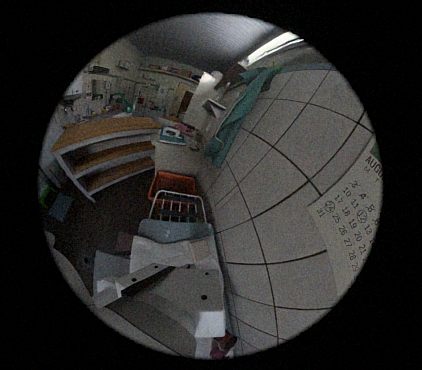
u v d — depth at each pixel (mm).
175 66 897
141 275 50
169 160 756
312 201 99
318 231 71
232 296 167
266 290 98
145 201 988
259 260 168
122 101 895
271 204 195
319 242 61
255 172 268
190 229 316
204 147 886
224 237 340
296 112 119
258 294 106
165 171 851
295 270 76
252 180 275
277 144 195
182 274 76
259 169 254
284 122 164
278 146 192
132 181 1032
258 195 242
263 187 230
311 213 96
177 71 988
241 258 225
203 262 243
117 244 466
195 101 1084
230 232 315
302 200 121
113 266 131
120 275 126
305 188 118
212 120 932
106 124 348
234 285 191
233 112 284
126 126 487
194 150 758
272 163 210
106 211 569
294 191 144
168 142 634
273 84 160
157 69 755
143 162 1085
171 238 257
